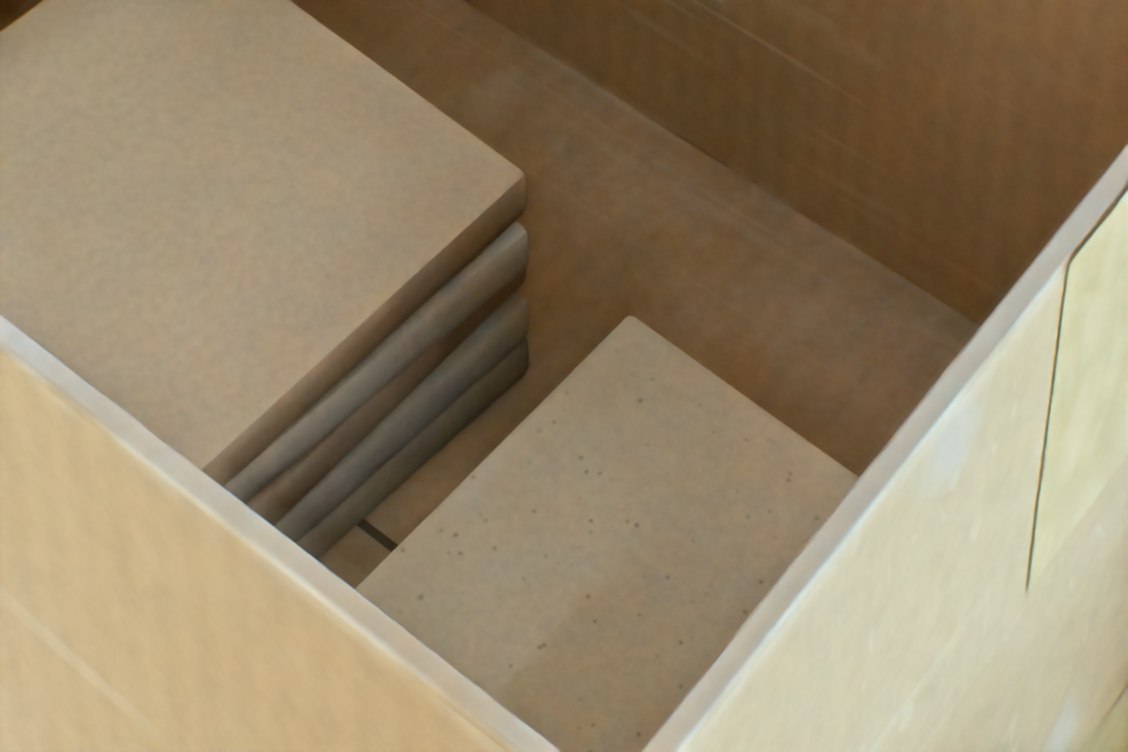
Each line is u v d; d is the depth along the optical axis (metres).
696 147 0.617
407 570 0.509
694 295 0.588
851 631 0.341
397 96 0.563
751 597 0.505
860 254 0.595
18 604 0.380
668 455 0.526
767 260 0.594
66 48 0.573
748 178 0.608
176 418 0.509
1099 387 0.385
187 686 0.357
